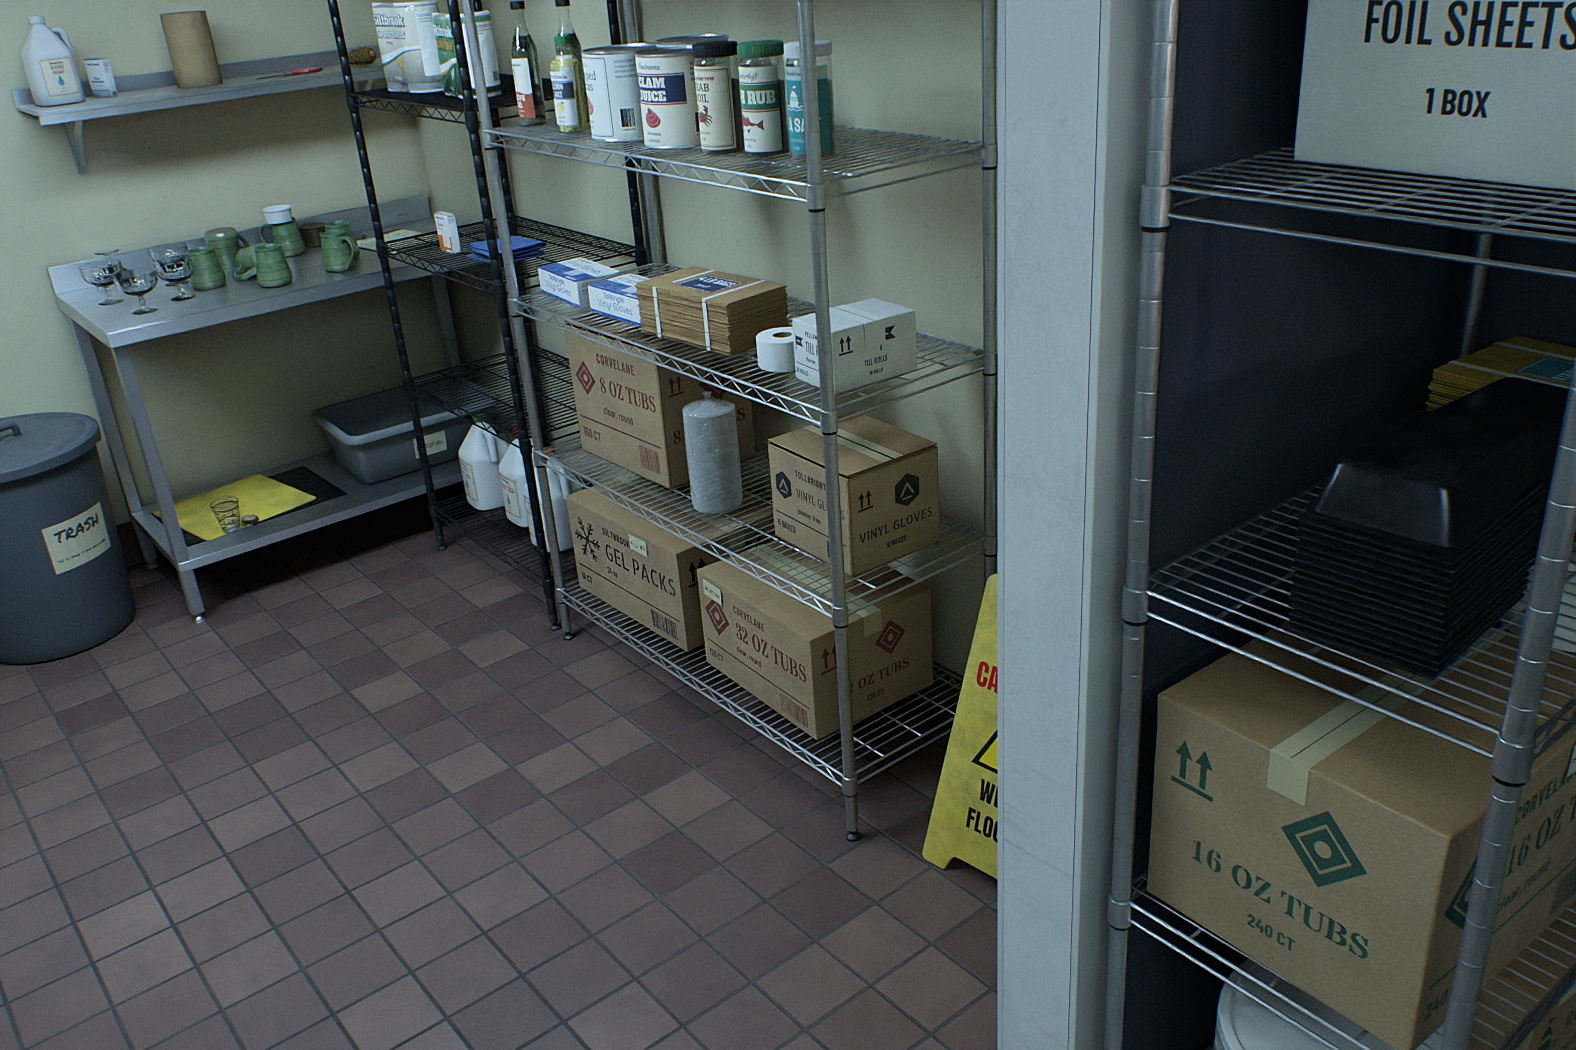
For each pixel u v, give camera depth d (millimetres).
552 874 2745
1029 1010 1871
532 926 2607
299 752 3222
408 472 4286
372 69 4004
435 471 4294
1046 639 1595
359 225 4385
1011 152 1396
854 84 2707
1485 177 1214
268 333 4319
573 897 2676
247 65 4036
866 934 2522
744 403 3186
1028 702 1659
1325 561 1330
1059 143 1342
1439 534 1241
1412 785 1384
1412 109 1248
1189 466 1587
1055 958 1784
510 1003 2425
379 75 4022
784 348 2560
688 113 2595
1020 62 1348
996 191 2497
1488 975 1512
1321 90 1314
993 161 2435
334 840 2898
